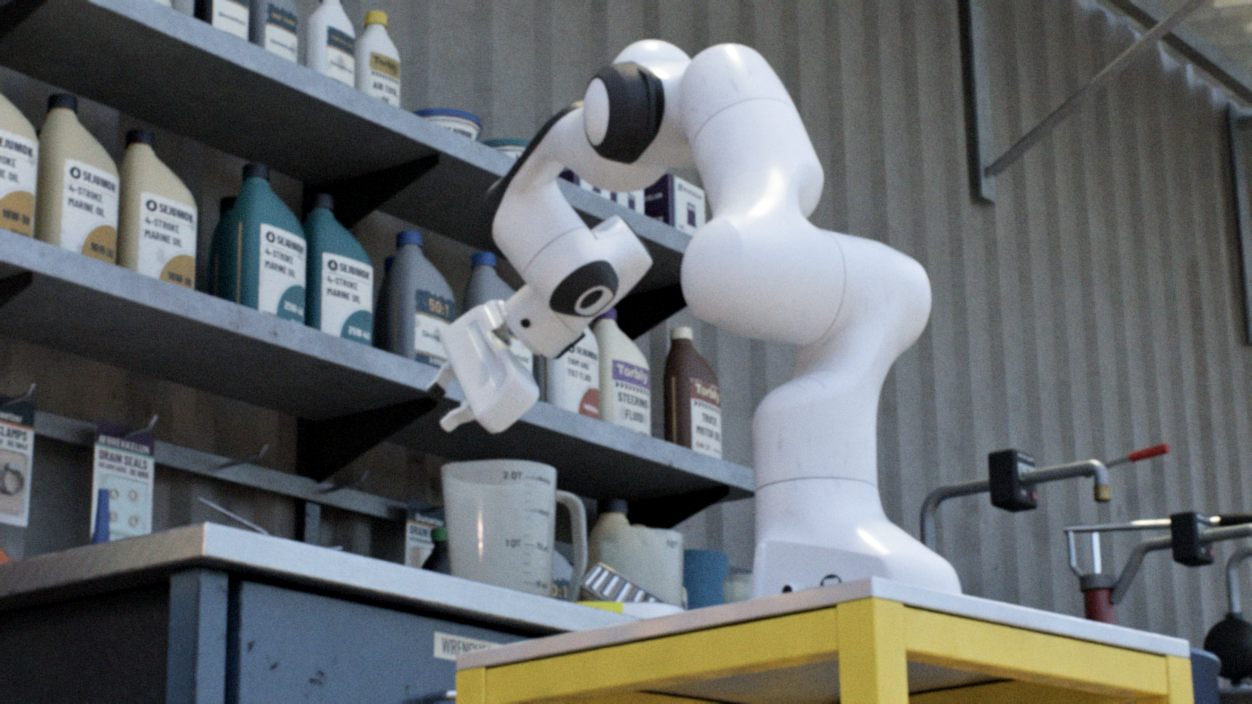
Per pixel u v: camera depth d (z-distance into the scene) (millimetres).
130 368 3080
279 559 2334
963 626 1921
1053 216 5478
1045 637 2000
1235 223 6378
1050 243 5459
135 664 2370
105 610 2413
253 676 2319
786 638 1897
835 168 4729
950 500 4868
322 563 2381
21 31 2913
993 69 5347
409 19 3756
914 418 4811
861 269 2222
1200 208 6230
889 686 1834
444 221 3587
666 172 4217
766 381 4353
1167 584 5608
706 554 3731
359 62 3330
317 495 3316
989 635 1944
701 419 3767
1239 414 6124
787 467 2156
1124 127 5930
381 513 3414
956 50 5217
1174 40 5906
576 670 2051
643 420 3684
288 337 2969
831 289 2200
